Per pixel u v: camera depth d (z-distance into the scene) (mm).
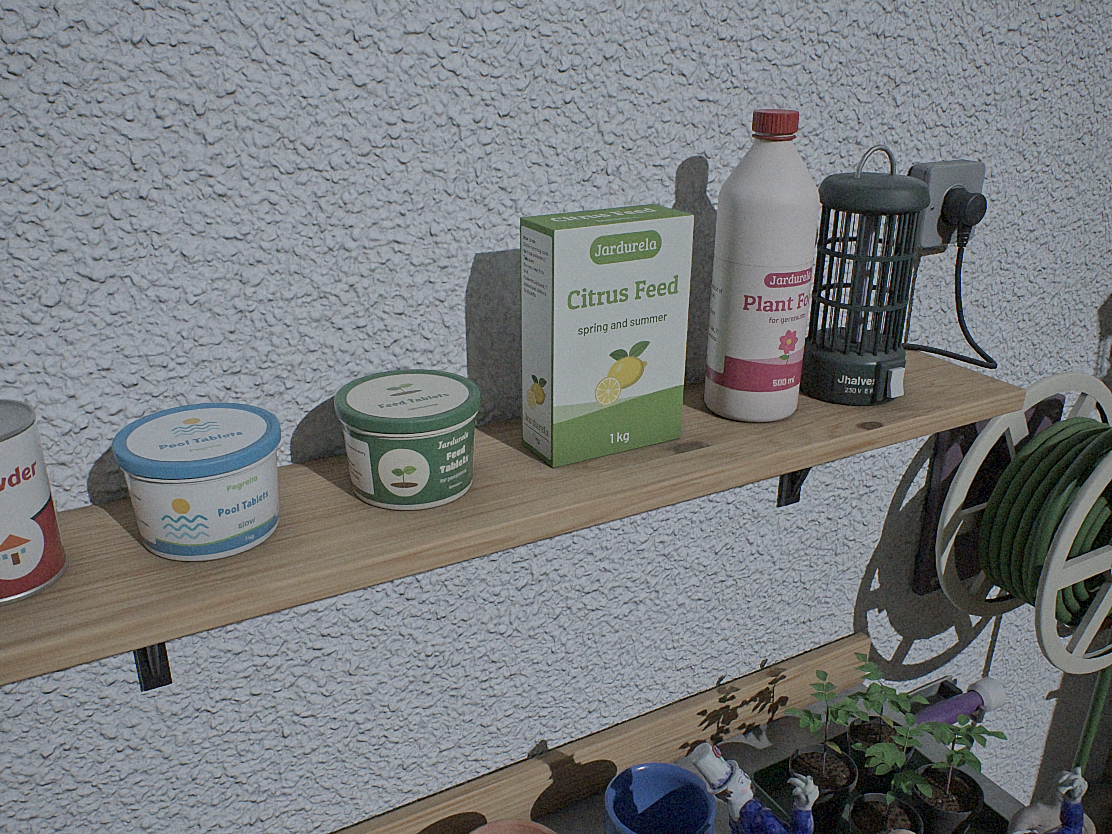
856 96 962
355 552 667
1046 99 1099
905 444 1192
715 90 880
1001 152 1093
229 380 755
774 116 796
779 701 1201
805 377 942
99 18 631
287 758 903
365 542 680
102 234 675
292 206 732
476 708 995
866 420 887
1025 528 1117
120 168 667
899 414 900
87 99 643
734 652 1166
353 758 940
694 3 839
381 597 893
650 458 810
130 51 645
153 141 671
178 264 707
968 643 1421
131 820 846
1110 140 1180
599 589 1022
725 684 1164
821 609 1220
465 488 745
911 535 1260
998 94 1059
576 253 731
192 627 613
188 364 735
